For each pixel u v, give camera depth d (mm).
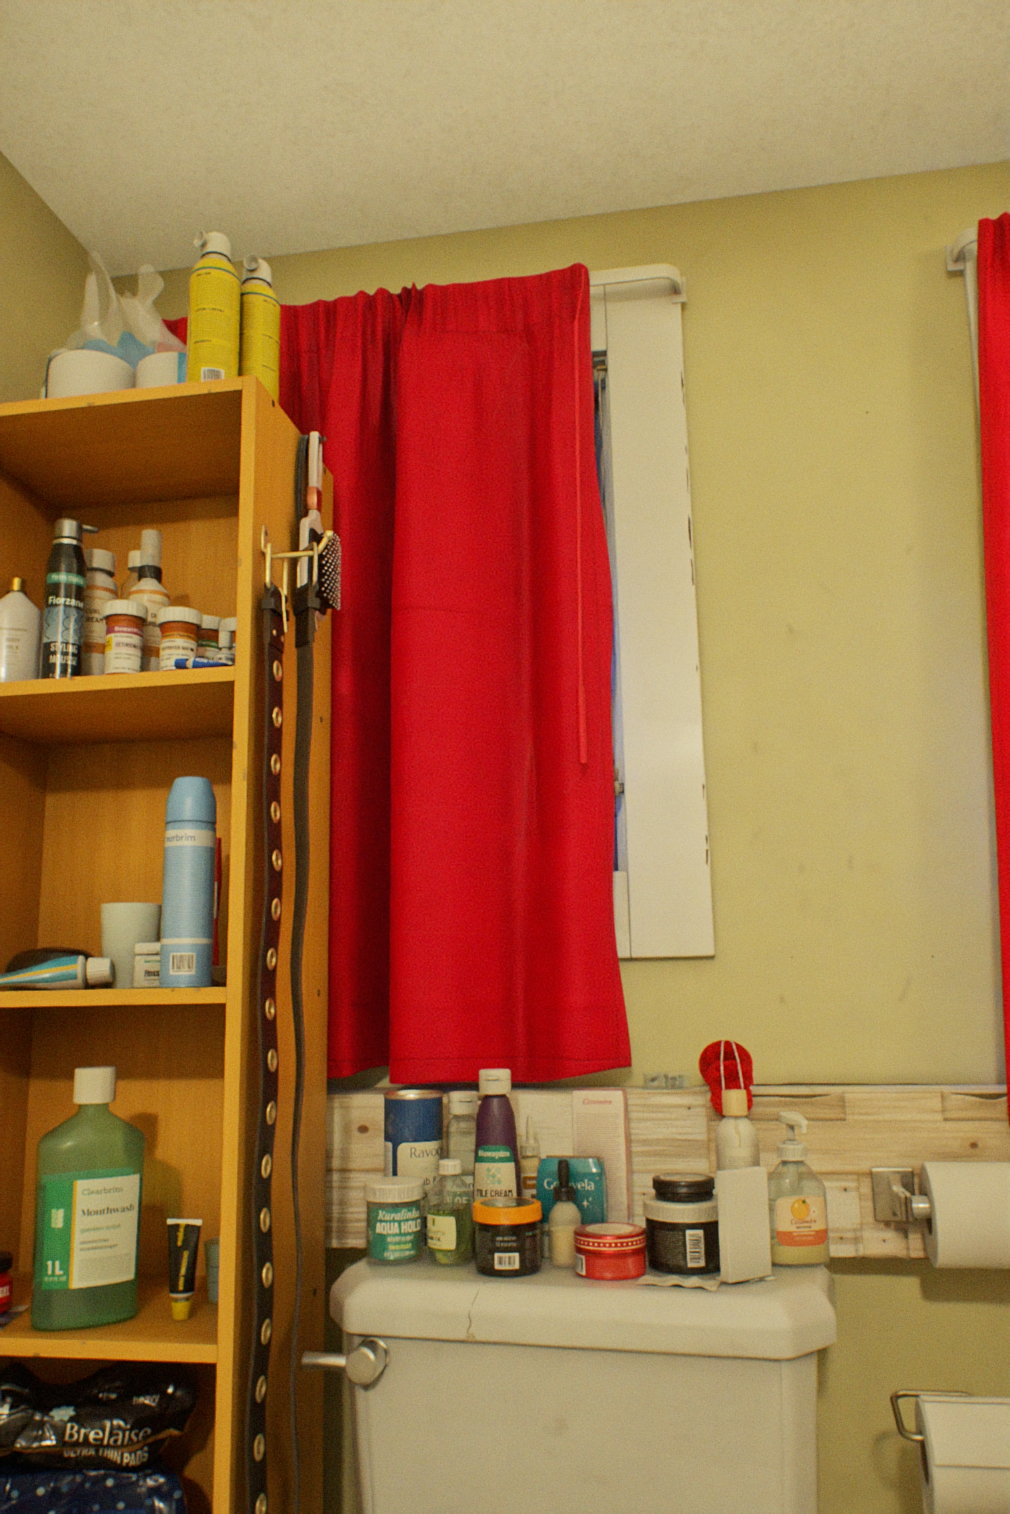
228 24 1418
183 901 1241
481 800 1542
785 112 1579
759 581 1629
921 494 1612
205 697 1341
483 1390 1163
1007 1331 1404
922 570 1592
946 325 1650
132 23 1413
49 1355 1168
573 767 1521
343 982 1500
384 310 1718
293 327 1749
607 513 1732
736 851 1565
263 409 1352
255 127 1587
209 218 1772
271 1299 1187
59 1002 1236
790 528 1635
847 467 1637
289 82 1510
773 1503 1083
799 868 1547
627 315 1717
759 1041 1515
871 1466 1402
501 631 1608
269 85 1514
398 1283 1199
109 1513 1238
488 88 1527
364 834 1569
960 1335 1412
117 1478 1240
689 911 1542
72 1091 1498
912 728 1555
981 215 1672
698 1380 1113
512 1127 1333
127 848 1548
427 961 1480
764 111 1577
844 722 1572
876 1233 1357
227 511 1615
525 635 1619
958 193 1684
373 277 1827
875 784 1550
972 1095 1367
